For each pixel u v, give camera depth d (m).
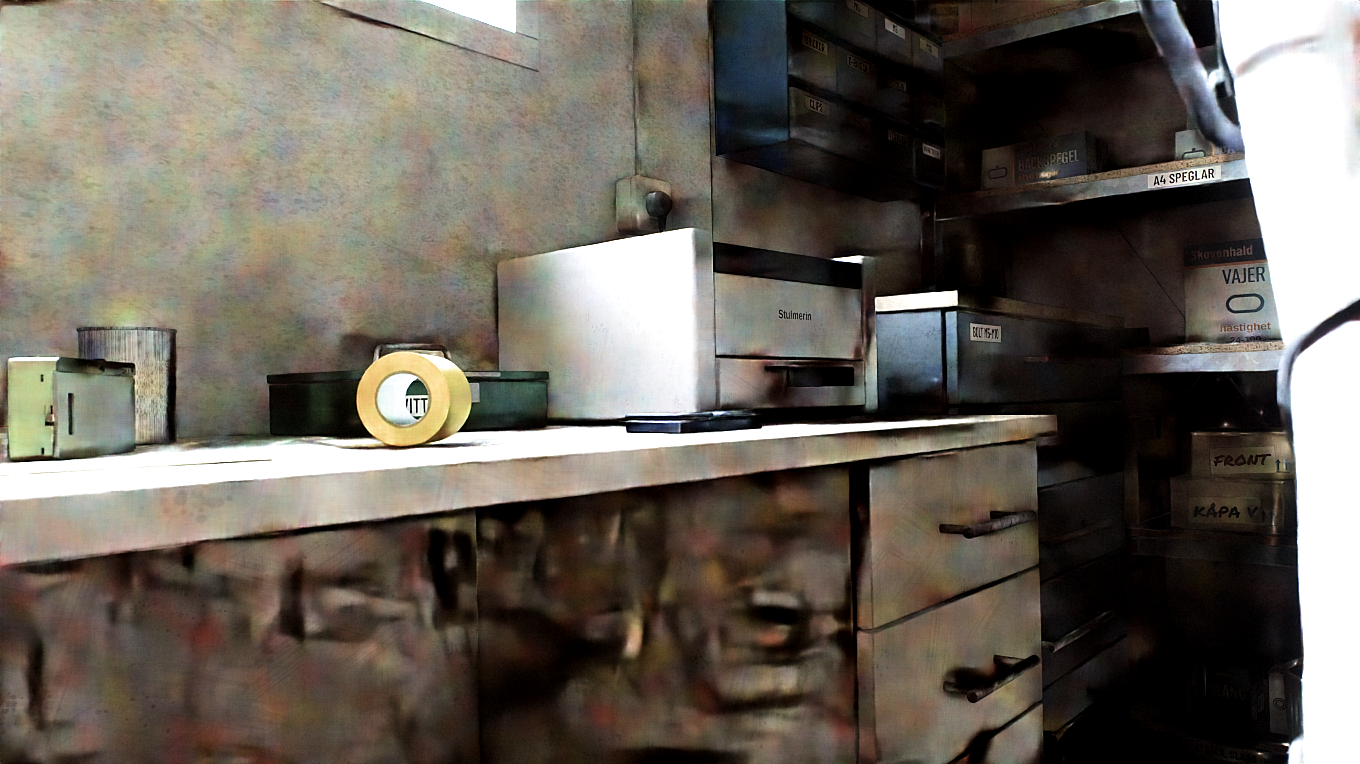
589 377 1.162
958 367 1.388
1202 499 1.968
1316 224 0.218
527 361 1.238
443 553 1.222
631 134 1.587
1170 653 2.391
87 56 0.979
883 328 1.456
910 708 0.961
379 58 1.233
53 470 0.502
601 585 1.123
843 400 1.250
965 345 1.407
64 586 0.902
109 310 0.989
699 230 1.061
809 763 0.950
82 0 0.976
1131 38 2.251
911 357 1.428
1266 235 0.232
